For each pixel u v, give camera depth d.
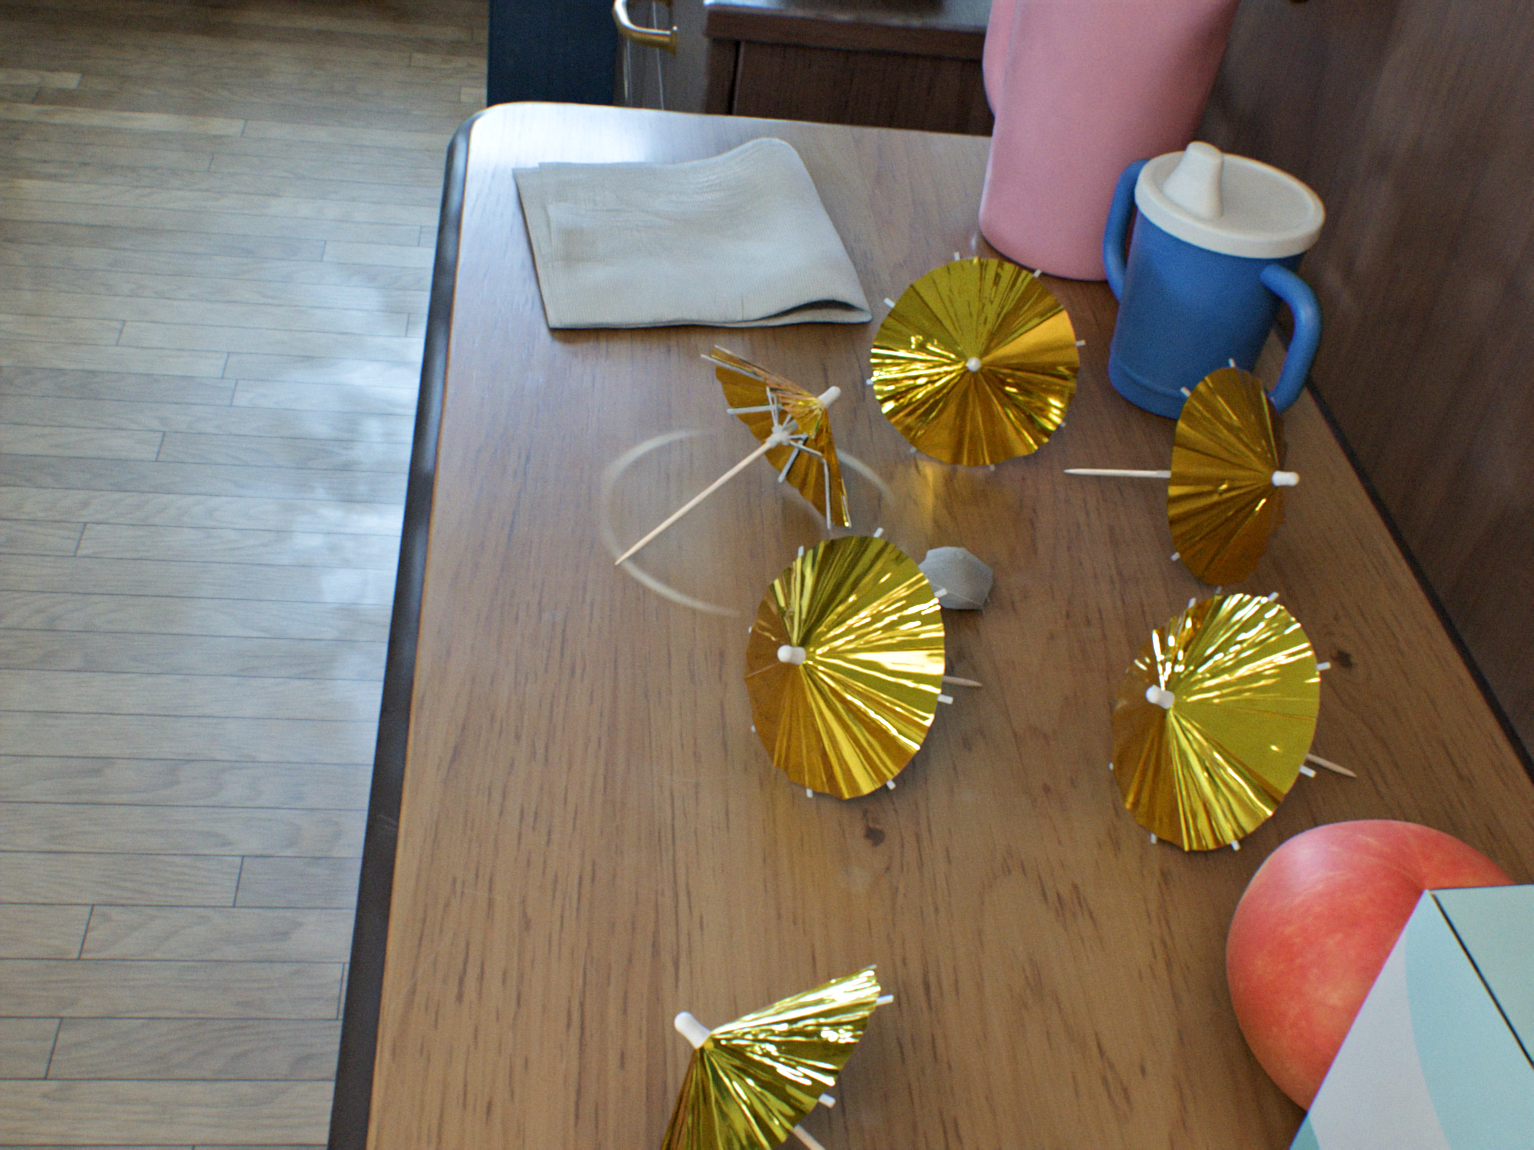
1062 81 0.789
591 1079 0.473
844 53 1.095
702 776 0.565
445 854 0.528
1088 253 0.836
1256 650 0.544
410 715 0.573
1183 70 0.780
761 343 0.771
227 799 1.596
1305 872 0.470
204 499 1.922
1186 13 0.751
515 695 0.583
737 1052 0.419
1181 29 0.759
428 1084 0.466
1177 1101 0.490
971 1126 0.476
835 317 0.791
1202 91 0.801
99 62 2.707
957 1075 0.488
